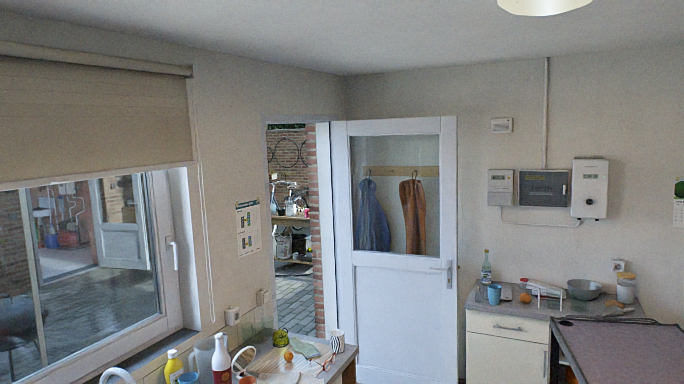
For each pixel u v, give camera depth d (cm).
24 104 139.1
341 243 342.6
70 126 152.3
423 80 323.6
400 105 334.0
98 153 161.9
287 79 276.0
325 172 352.7
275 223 628.5
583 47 251.8
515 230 310.9
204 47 206.8
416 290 323.8
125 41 172.8
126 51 173.3
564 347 197.3
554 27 193.0
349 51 233.8
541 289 287.9
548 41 227.6
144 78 179.5
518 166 303.8
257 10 146.3
